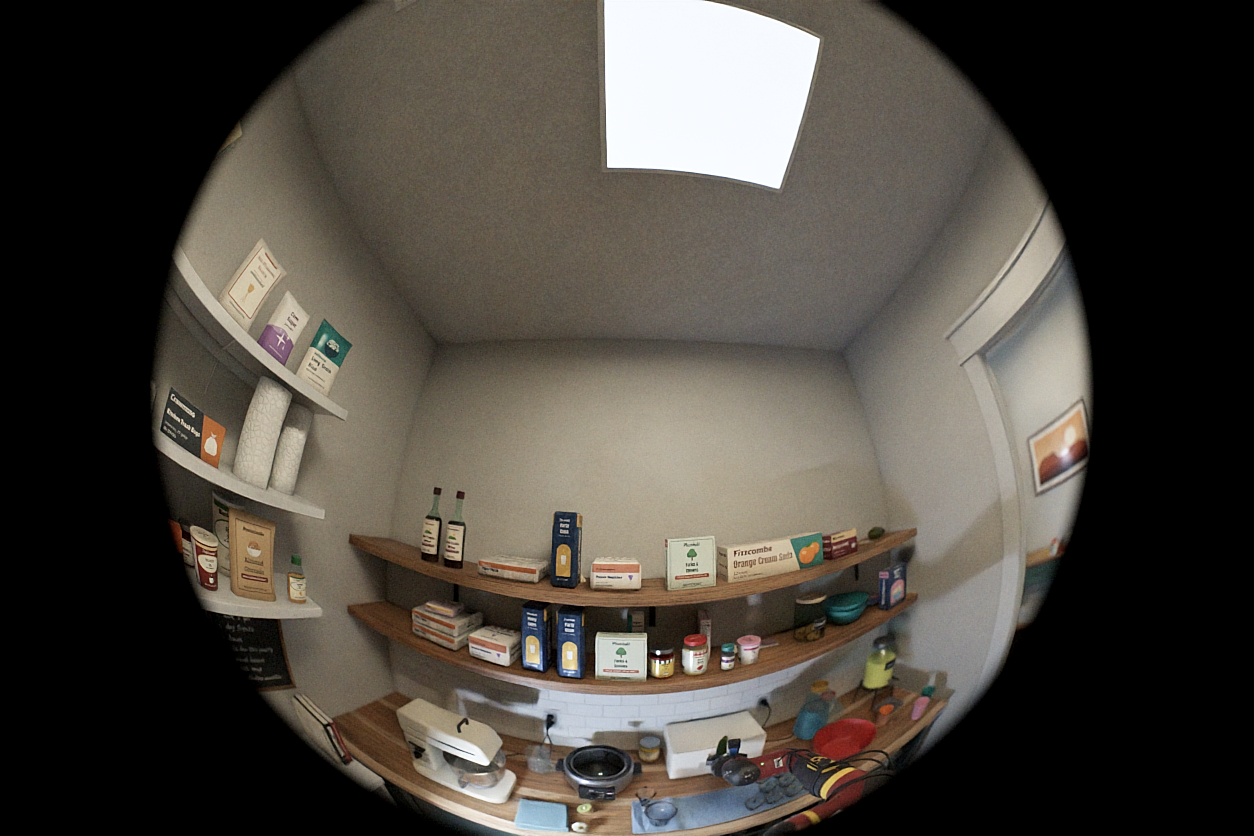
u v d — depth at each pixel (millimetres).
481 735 323
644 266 1053
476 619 768
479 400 1309
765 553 787
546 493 1107
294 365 511
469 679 660
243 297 185
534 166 662
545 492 1109
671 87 415
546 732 554
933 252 634
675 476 1146
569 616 682
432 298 1146
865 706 335
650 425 1256
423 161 554
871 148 421
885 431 1097
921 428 836
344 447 762
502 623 829
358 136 358
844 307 1138
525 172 677
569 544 806
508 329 1402
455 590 867
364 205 614
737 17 177
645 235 920
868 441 1194
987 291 363
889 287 943
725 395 1329
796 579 689
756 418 1271
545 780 272
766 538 1004
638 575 760
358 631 530
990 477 379
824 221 750
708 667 623
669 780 297
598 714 628
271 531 252
